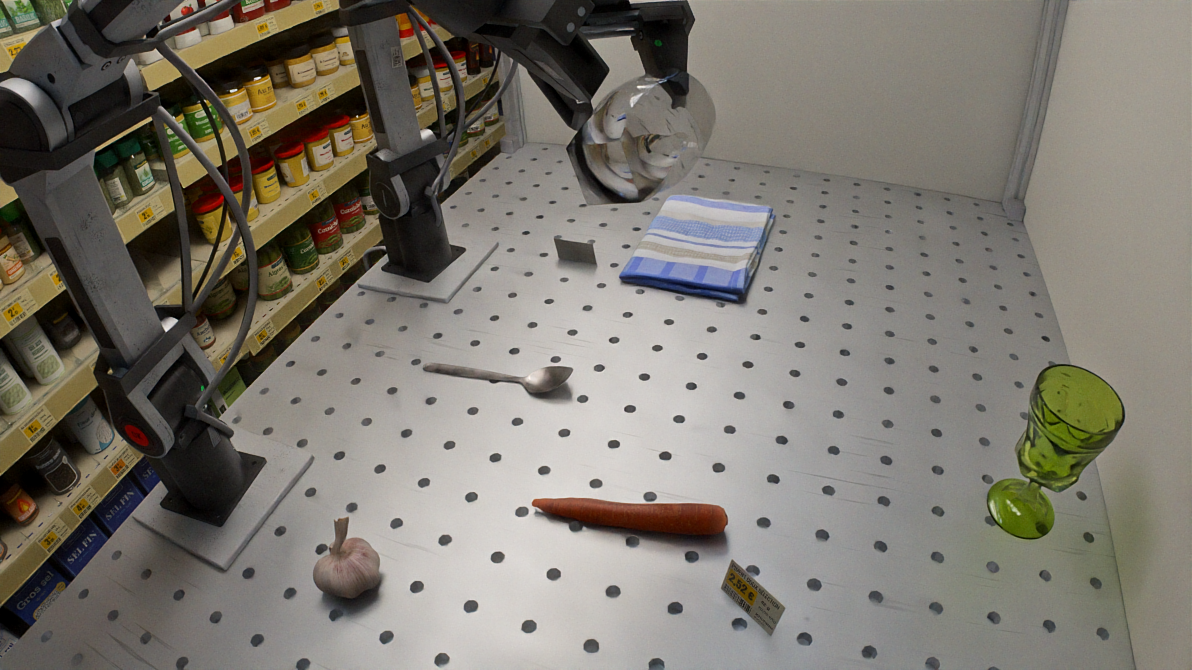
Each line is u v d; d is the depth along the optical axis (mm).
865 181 1079
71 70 305
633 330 787
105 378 453
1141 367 508
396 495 608
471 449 651
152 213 1045
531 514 586
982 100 925
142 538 565
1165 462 436
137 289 471
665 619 498
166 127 1073
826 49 974
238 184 1280
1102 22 637
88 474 1077
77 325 1066
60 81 310
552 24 297
